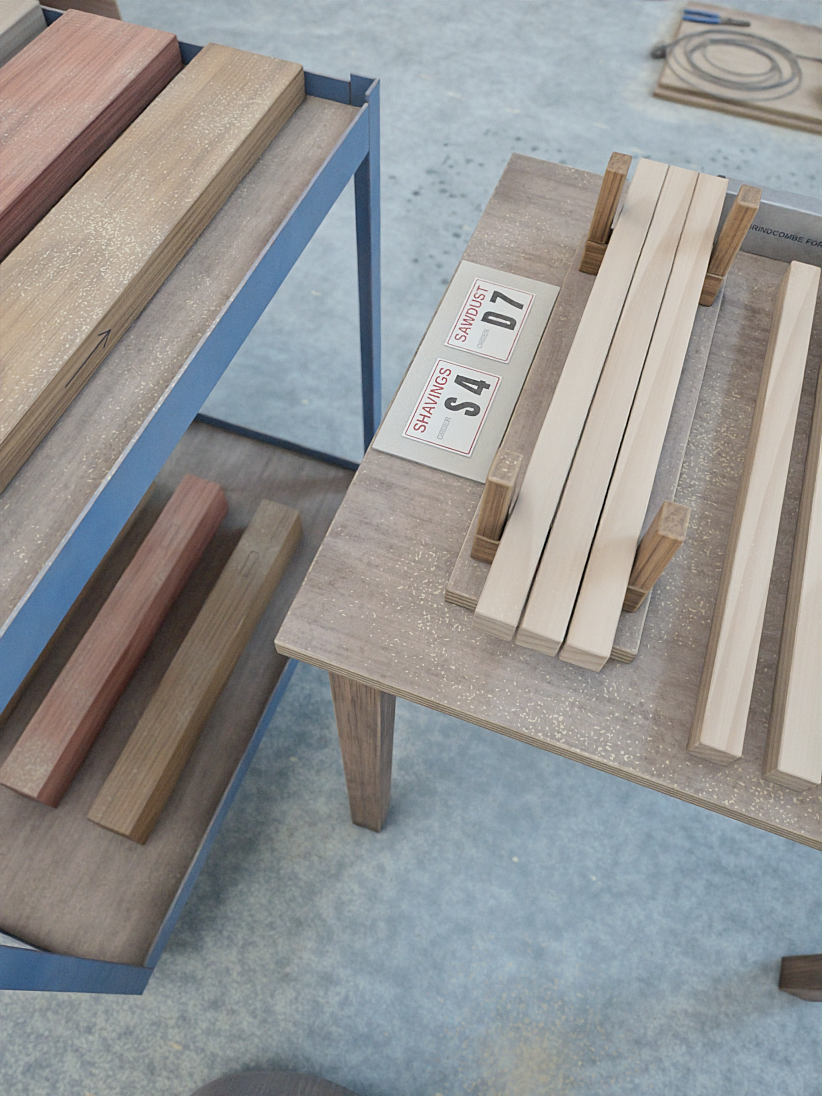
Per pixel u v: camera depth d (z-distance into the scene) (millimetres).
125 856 999
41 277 594
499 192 747
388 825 1172
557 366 619
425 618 529
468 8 2360
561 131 2061
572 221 730
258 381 1599
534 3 2387
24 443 539
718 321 674
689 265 597
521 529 478
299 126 752
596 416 523
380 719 668
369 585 540
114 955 943
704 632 531
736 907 1129
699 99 2123
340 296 1729
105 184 651
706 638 529
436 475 586
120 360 597
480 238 715
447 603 535
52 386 548
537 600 455
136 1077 1007
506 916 1114
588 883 1140
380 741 729
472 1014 1053
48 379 544
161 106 708
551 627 447
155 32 769
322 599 533
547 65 2217
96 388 582
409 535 560
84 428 563
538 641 454
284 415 1557
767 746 491
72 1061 1013
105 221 628
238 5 2330
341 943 1091
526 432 586
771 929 1116
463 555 533
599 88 2167
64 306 579
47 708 1021
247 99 717
